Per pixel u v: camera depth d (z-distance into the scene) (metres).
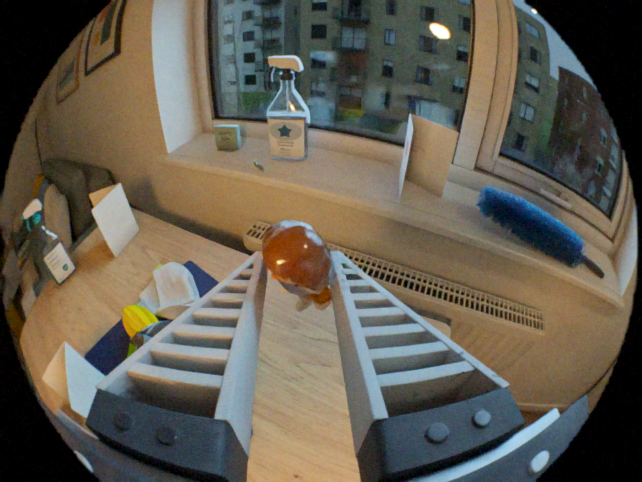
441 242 0.584
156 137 0.751
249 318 0.071
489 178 0.591
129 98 0.681
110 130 0.841
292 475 0.304
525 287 0.540
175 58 0.621
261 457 0.324
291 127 0.625
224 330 0.065
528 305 0.565
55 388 0.215
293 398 0.404
